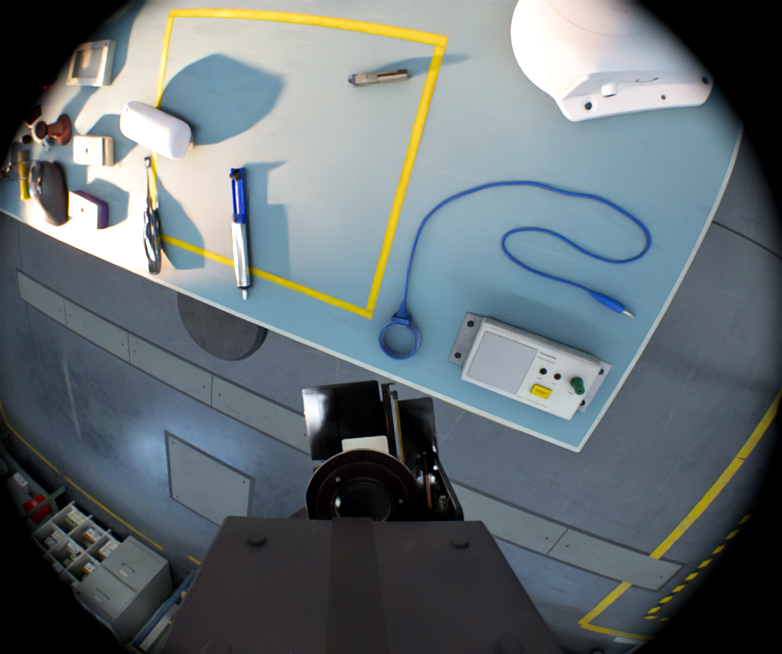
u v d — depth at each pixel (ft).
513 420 1.645
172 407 6.447
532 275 1.407
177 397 6.296
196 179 1.718
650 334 1.348
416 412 0.638
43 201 1.944
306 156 1.516
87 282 6.078
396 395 0.607
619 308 1.312
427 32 1.216
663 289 1.271
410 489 0.461
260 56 1.420
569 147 1.216
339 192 1.528
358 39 1.292
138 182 1.835
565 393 1.419
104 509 9.310
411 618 0.267
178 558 8.756
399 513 0.458
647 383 3.794
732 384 3.486
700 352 3.506
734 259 3.114
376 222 1.524
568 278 1.369
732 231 3.040
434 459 0.592
